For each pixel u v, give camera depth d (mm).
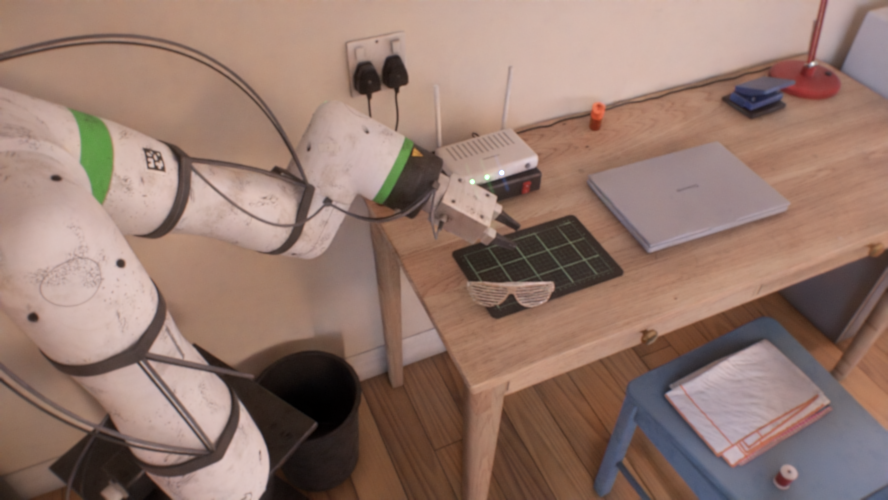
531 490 1708
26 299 487
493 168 1302
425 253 1253
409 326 1894
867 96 1643
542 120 1577
